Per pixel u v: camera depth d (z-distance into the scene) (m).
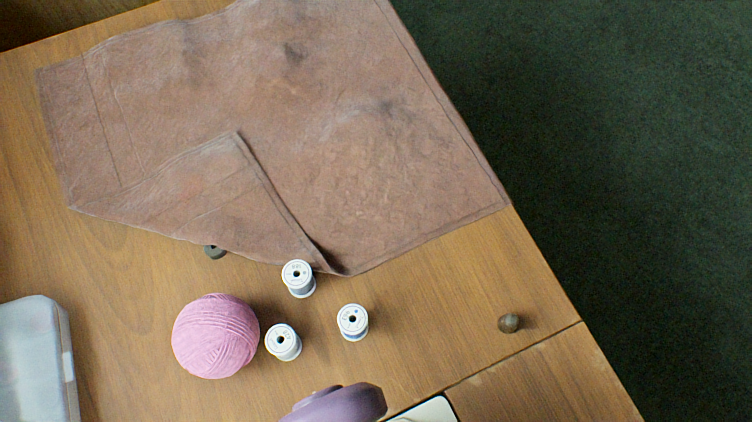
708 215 1.367
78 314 0.517
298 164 0.574
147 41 0.629
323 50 0.637
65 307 0.519
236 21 0.648
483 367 0.501
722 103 1.499
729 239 1.343
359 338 0.507
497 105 1.490
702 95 1.509
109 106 0.602
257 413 0.484
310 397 0.315
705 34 1.593
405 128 0.589
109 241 0.546
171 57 0.619
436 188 0.570
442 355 0.505
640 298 1.282
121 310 0.518
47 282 0.528
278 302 0.523
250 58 0.615
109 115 0.600
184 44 0.625
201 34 0.642
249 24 0.636
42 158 0.581
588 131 1.460
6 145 0.587
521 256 0.544
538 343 0.511
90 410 0.483
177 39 0.627
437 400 0.487
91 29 0.650
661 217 1.364
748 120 1.478
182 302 0.522
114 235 0.548
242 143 0.579
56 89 0.614
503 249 0.546
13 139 0.590
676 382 1.208
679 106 1.494
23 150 0.585
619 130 1.462
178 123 0.598
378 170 0.573
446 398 0.502
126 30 0.650
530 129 1.461
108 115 0.600
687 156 1.433
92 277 0.531
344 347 0.507
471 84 1.516
